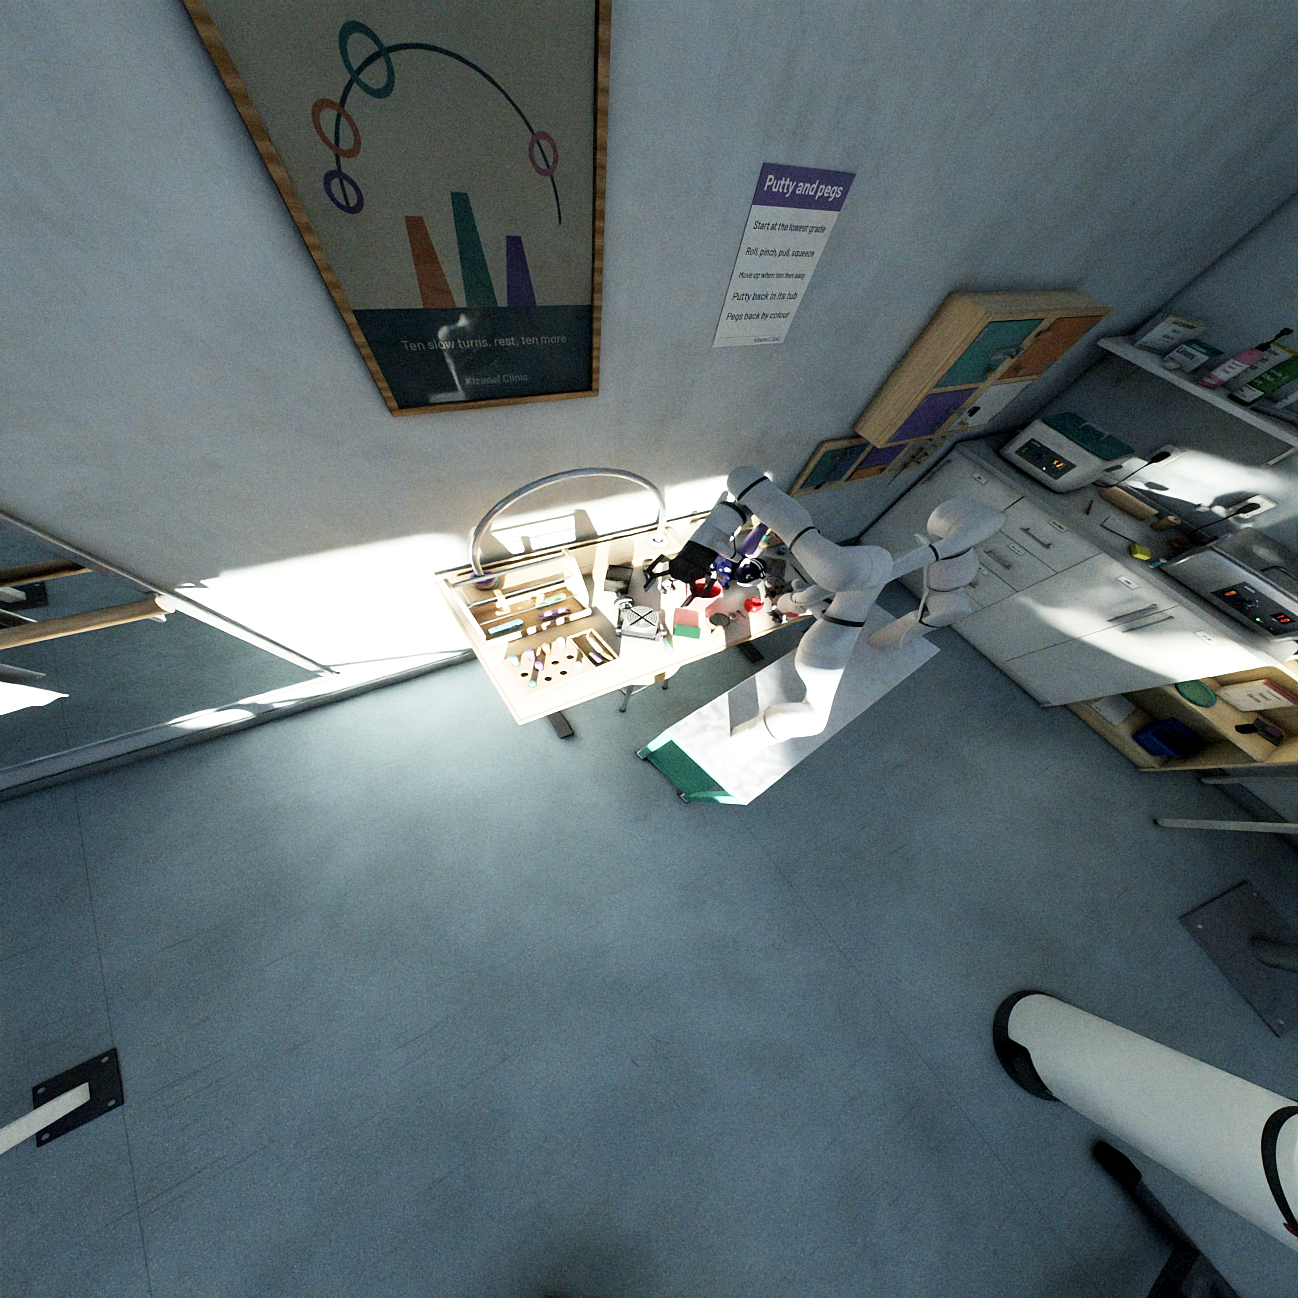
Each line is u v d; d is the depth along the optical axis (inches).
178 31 14.95
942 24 23.28
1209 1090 41.83
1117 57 28.54
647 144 22.77
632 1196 45.52
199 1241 39.85
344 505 35.49
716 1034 53.58
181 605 37.07
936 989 59.93
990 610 87.01
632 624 47.19
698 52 20.50
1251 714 74.71
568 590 50.15
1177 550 68.62
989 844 72.22
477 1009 51.25
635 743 71.56
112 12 14.22
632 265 27.87
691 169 24.53
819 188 28.24
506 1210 43.68
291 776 60.94
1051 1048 53.01
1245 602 58.87
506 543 49.20
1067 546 71.06
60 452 24.40
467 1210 43.28
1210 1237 51.07
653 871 61.99
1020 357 49.60
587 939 56.54
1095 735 88.06
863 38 22.48
